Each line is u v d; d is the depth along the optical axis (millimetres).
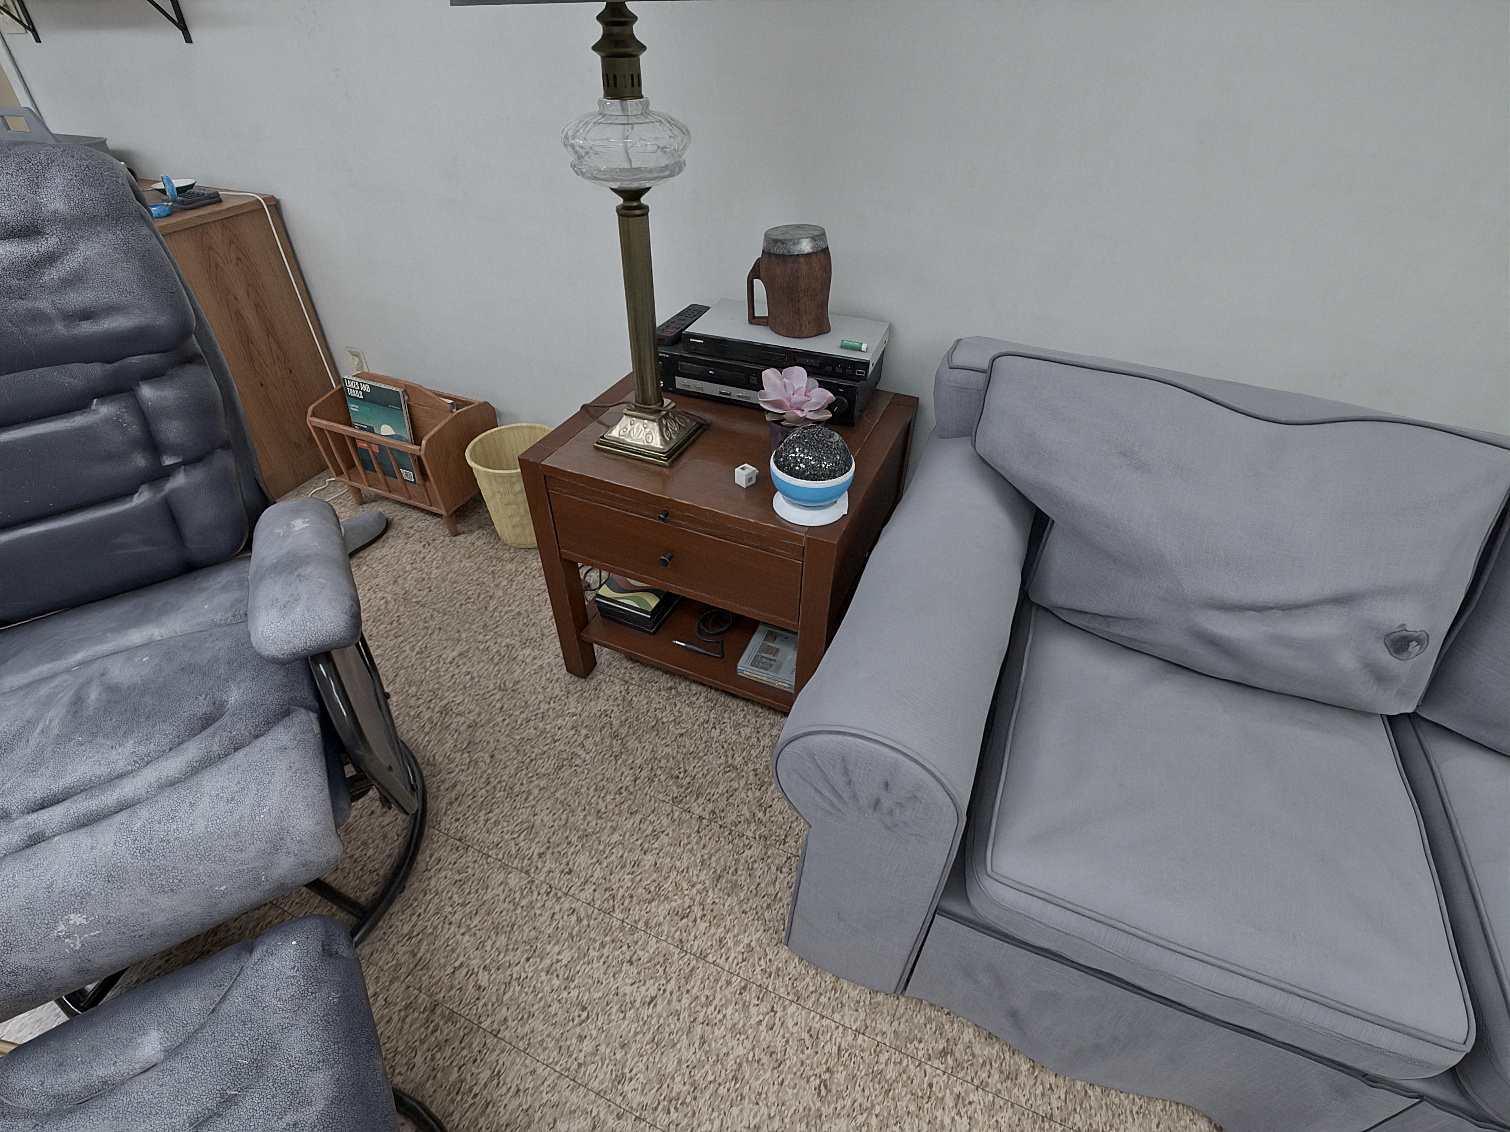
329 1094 682
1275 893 787
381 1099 702
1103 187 1139
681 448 1259
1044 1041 979
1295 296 1118
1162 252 1158
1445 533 853
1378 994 717
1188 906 784
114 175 931
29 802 787
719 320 1388
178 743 861
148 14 1687
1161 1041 877
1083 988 884
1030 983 925
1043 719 980
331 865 880
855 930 1003
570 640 1524
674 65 1291
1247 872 805
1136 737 941
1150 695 991
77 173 893
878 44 1147
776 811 1357
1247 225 1090
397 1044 1042
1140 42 1014
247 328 1898
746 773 1421
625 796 1376
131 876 752
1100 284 1224
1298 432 975
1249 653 911
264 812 815
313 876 869
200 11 1623
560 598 1448
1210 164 1065
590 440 1295
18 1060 690
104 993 1052
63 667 949
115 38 1773
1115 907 794
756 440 1305
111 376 962
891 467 1394
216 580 1095
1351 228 1039
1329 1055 746
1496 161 929
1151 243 1157
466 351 1928
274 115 1718
